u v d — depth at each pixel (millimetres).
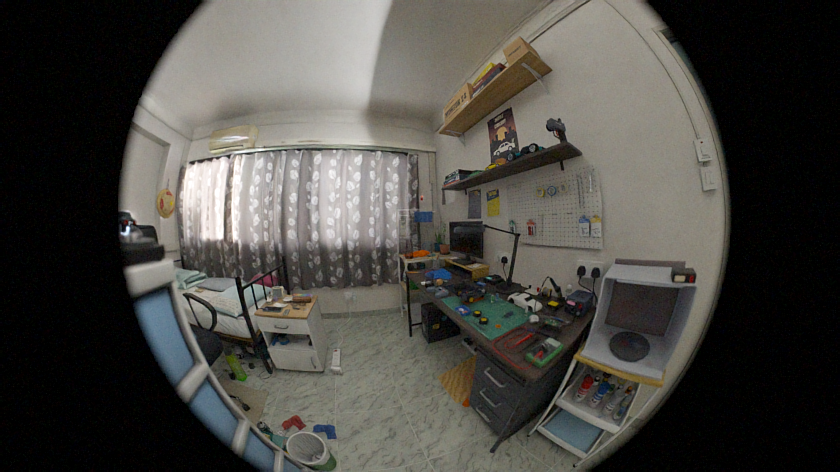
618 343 245
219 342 343
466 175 1458
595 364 243
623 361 169
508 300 835
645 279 215
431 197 2312
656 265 234
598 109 493
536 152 724
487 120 1330
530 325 561
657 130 226
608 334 327
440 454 294
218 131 1041
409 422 531
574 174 685
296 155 1597
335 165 1809
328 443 265
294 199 1621
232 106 1001
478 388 575
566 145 572
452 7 631
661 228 264
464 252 1495
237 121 1257
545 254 882
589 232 613
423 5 622
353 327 1609
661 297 178
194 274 705
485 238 1429
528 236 991
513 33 756
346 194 1846
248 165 1354
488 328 602
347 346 1260
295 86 1191
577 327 437
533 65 677
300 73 1048
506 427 279
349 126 1948
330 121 1839
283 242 1518
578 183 659
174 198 698
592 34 313
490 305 806
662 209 260
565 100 660
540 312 637
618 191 475
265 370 626
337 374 858
